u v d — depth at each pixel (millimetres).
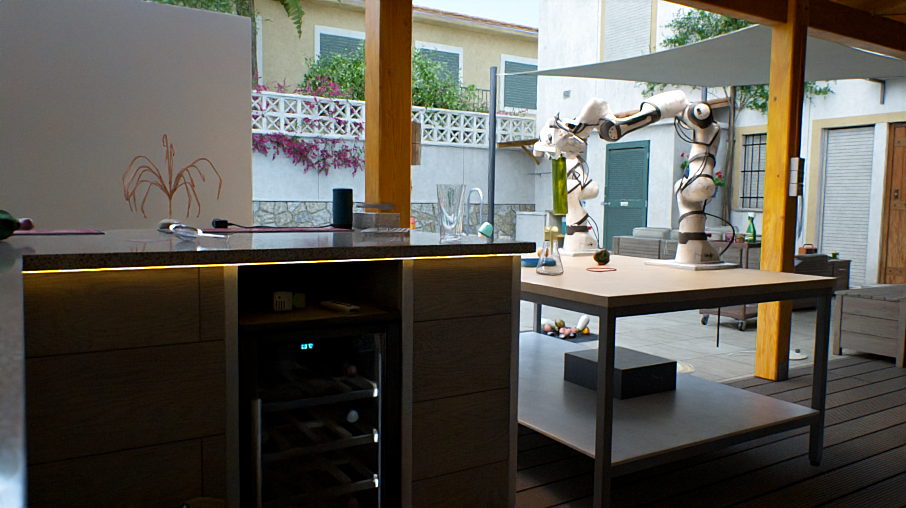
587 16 12974
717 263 3076
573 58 13335
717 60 5973
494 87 7490
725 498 2442
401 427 1769
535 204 14459
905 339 4448
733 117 10311
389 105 2592
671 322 6064
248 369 1543
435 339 1802
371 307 1795
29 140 2620
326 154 11953
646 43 11750
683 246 3075
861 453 2911
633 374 2864
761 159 10129
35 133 2629
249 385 1547
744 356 4741
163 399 1453
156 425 1449
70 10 2661
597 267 3001
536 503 2379
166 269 1436
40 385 1331
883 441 3061
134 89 2803
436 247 1748
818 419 2730
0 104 2562
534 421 2544
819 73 6566
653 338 5329
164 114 2872
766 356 4106
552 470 2673
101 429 1394
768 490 2519
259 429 1513
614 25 12366
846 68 6184
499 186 13970
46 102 2641
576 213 3709
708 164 3023
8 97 2574
